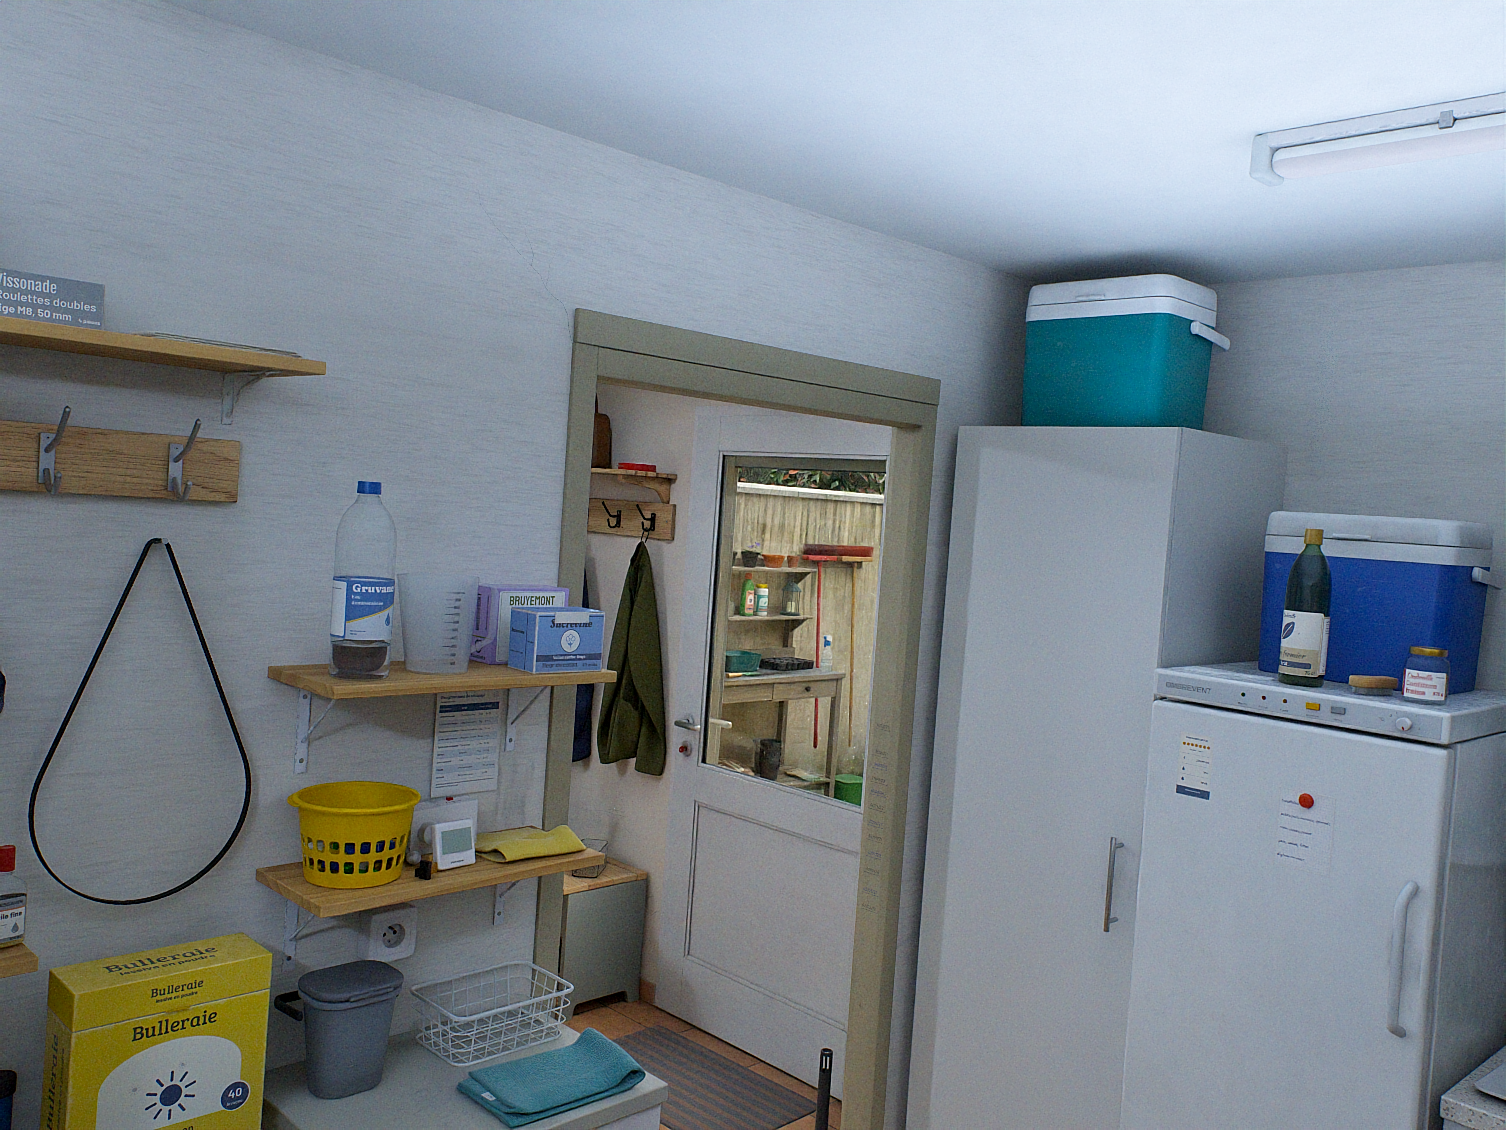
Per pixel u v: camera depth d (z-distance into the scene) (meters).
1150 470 2.685
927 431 3.003
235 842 1.926
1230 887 2.489
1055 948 2.829
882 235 2.846
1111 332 2.848
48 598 1.720
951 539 3.046
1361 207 2.373
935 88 1.868
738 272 2.548
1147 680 2.682
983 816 2.968
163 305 1.790
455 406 2.124
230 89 1.831
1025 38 1.656
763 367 2.600
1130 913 2.702
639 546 4.605
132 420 1.774
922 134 2.094
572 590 2.312
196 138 1.804
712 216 2.488
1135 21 1.580
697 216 2.461
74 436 1.709
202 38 1.800
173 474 1.797
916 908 3.145
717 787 4.378
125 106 1.737
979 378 3.146
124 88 1.735
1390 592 2.517
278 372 1.749
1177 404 2.836
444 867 1.991
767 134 2.154
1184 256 2.875
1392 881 2.282
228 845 1.895
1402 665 2.503
